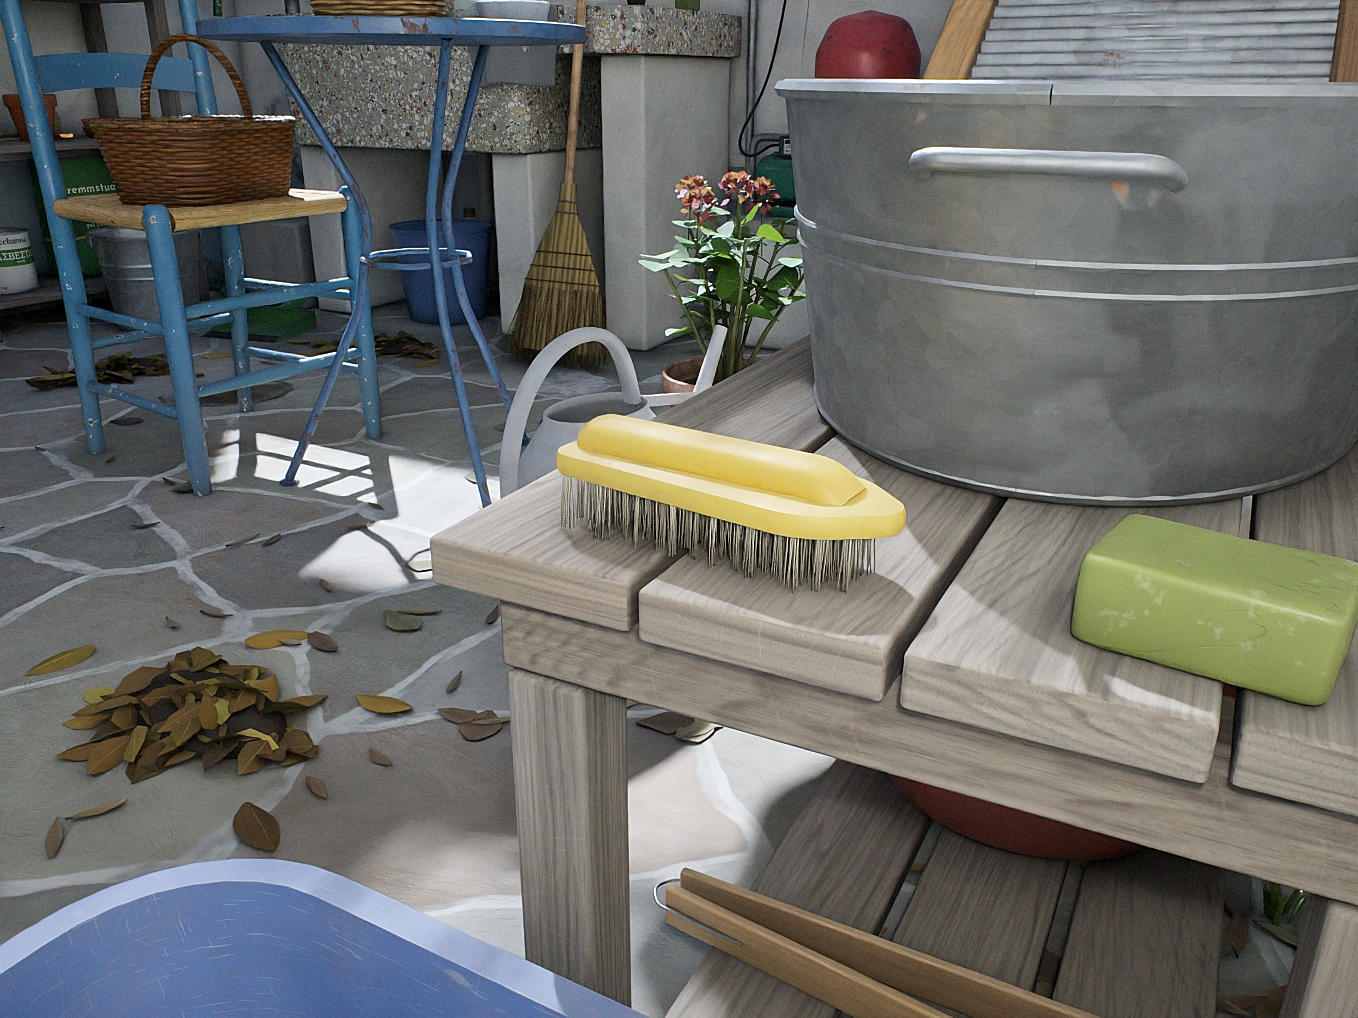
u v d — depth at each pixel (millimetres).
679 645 438
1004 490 531
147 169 1727
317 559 1577
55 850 980
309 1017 548
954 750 430
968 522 507
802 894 749
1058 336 482
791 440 620
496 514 513
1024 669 381
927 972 656
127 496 1808
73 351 1929
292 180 3774
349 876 954
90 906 524
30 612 1418
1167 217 447
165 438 2096
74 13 3177
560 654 510
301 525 1696
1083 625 394
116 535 1655
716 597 432
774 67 2885
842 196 535
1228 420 502
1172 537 400
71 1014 513
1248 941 888
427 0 1420
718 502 439
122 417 2222
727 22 2811
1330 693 356
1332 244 468
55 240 1850
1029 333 486
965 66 807
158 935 536
